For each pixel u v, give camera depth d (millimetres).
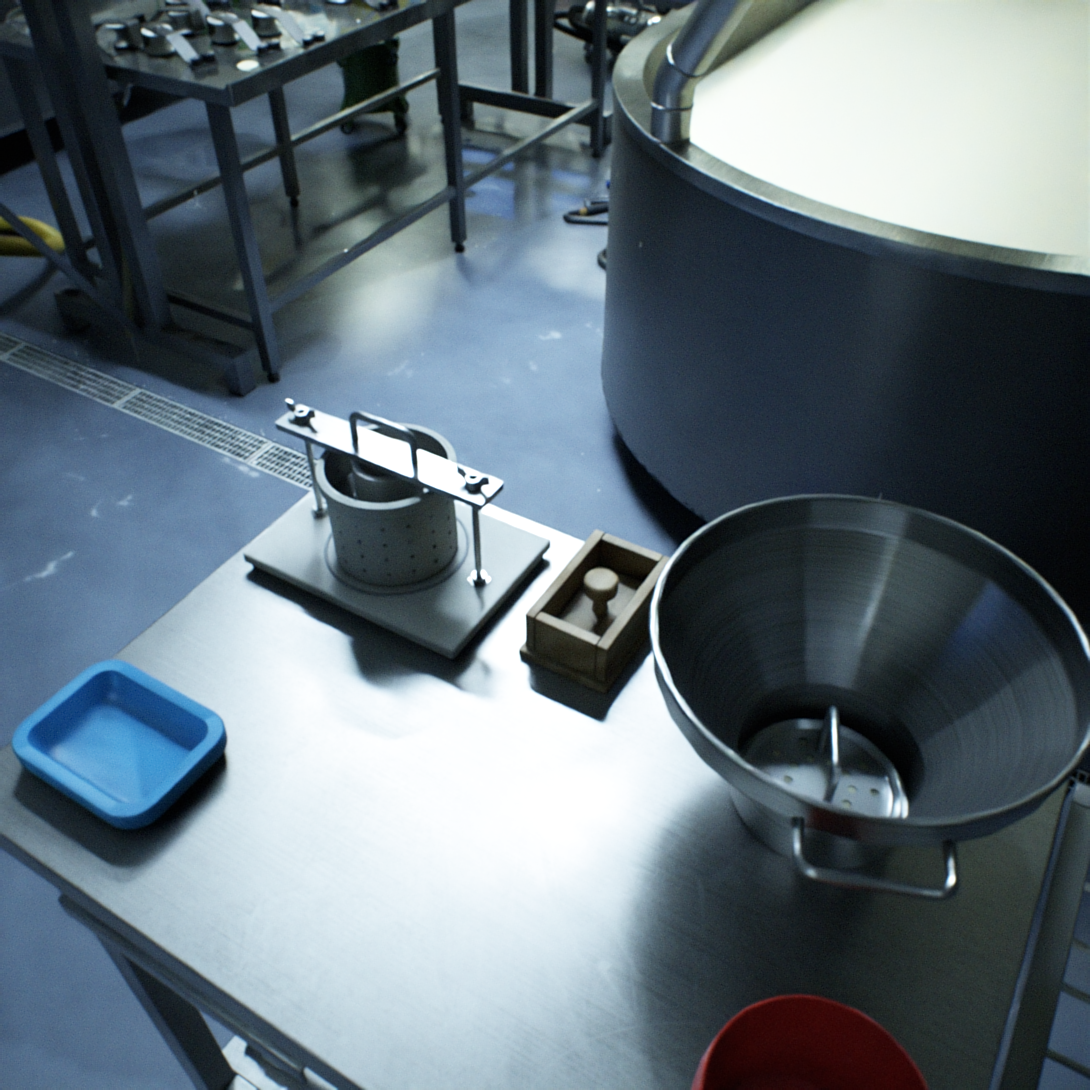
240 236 2562
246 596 999
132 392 2840
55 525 2418
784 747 853
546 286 3279
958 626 797
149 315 2819
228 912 753
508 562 1002
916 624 818
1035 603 748
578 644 889
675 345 2048
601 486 2519
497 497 2489
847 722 871
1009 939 735
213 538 2382
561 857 787
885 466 1830
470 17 5571
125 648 949
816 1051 636
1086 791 892
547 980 715
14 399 2816
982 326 1593
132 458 2612
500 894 764
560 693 908
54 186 2862
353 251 2960
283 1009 700
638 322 2166
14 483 2538
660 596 733
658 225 1963
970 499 1805
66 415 2757
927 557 812
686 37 1709
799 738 860
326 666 932
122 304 2857
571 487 2517
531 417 2738
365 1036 686
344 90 4233
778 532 828
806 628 843
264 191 3847
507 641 954
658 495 2492
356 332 3071
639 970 720
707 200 1797
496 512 1092
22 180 3949
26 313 3172
